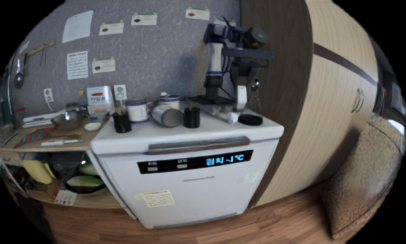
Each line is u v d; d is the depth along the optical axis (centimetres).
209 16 72.0
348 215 46.8
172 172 49.1
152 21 66.8
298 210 85.7
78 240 48.0
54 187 69.3
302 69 47.0
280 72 59.0
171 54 81.2
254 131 48.7
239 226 78.8
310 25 34.2
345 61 45.1
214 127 49.2
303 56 44.4
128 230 71.0
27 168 36.1
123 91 84.7
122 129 42.2
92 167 83.3
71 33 54.9
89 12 49.9
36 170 37.9
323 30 35.1
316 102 52.0
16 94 57.1
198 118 47.4
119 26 63.3
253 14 61.5
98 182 72.3
